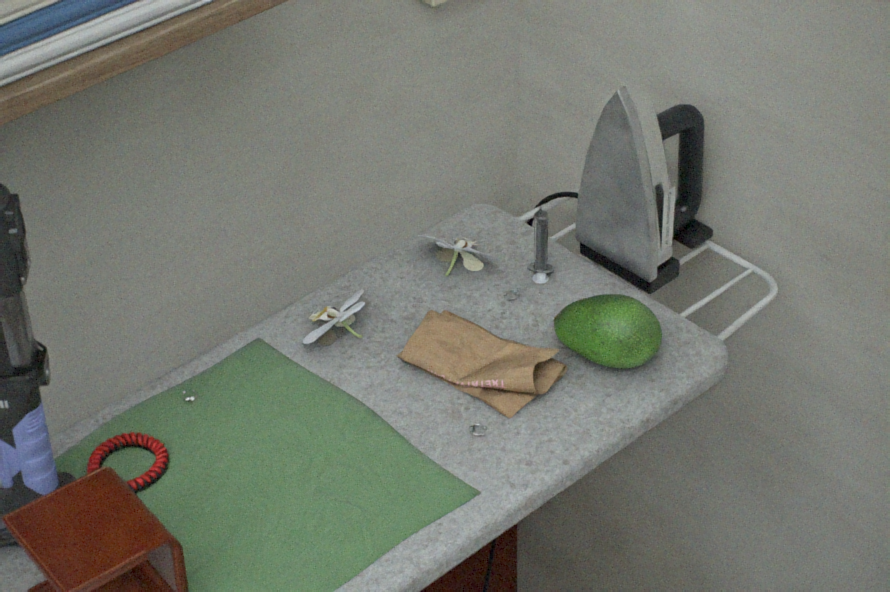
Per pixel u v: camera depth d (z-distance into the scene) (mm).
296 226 1920
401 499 1566
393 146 1972
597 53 1946
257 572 1502
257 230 1881
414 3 1895
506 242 1860
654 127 1741
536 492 1578
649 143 1739
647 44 1881
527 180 2138
